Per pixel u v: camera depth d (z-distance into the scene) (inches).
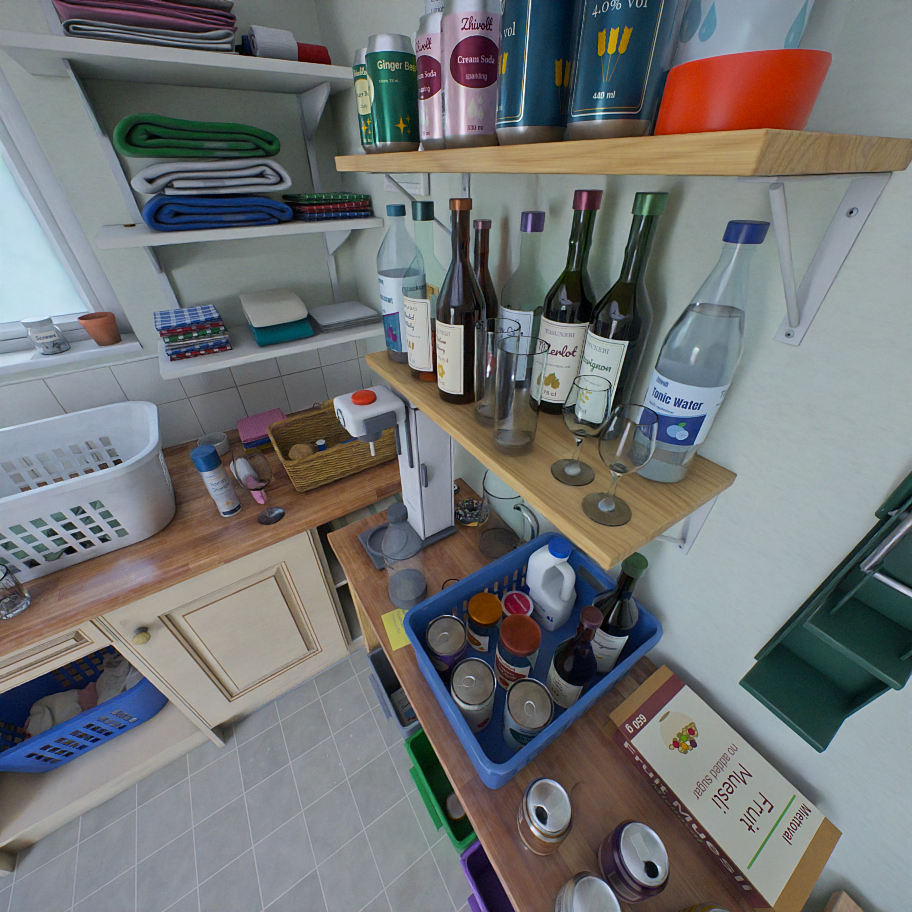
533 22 11.85
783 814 21.14
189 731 51.98
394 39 18.76
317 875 45.36
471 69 14.98
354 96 39.57
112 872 45.67
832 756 20.82
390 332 30.29
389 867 45.83
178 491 45.80
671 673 27.05
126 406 42.78
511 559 31.27
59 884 44.93
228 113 40.53
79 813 49.27
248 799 50.86
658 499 18.52
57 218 40.59
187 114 39.00
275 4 38.56
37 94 33.65
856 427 15.60
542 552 29.58
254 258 47.98
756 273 16.67
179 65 30.27
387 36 18.66
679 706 25.39
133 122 30.72
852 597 17.00
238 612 44.67
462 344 23.38
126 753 50.07
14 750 42.21
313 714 58.72
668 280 19.80
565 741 25.97
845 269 14.40
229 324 50.02
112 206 39.32
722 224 17.11
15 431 38.92
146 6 27.64
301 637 52.85
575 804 23.41
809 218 14.75
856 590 15.30
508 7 12.04
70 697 51.91
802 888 18.98
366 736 56.40
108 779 47.95
